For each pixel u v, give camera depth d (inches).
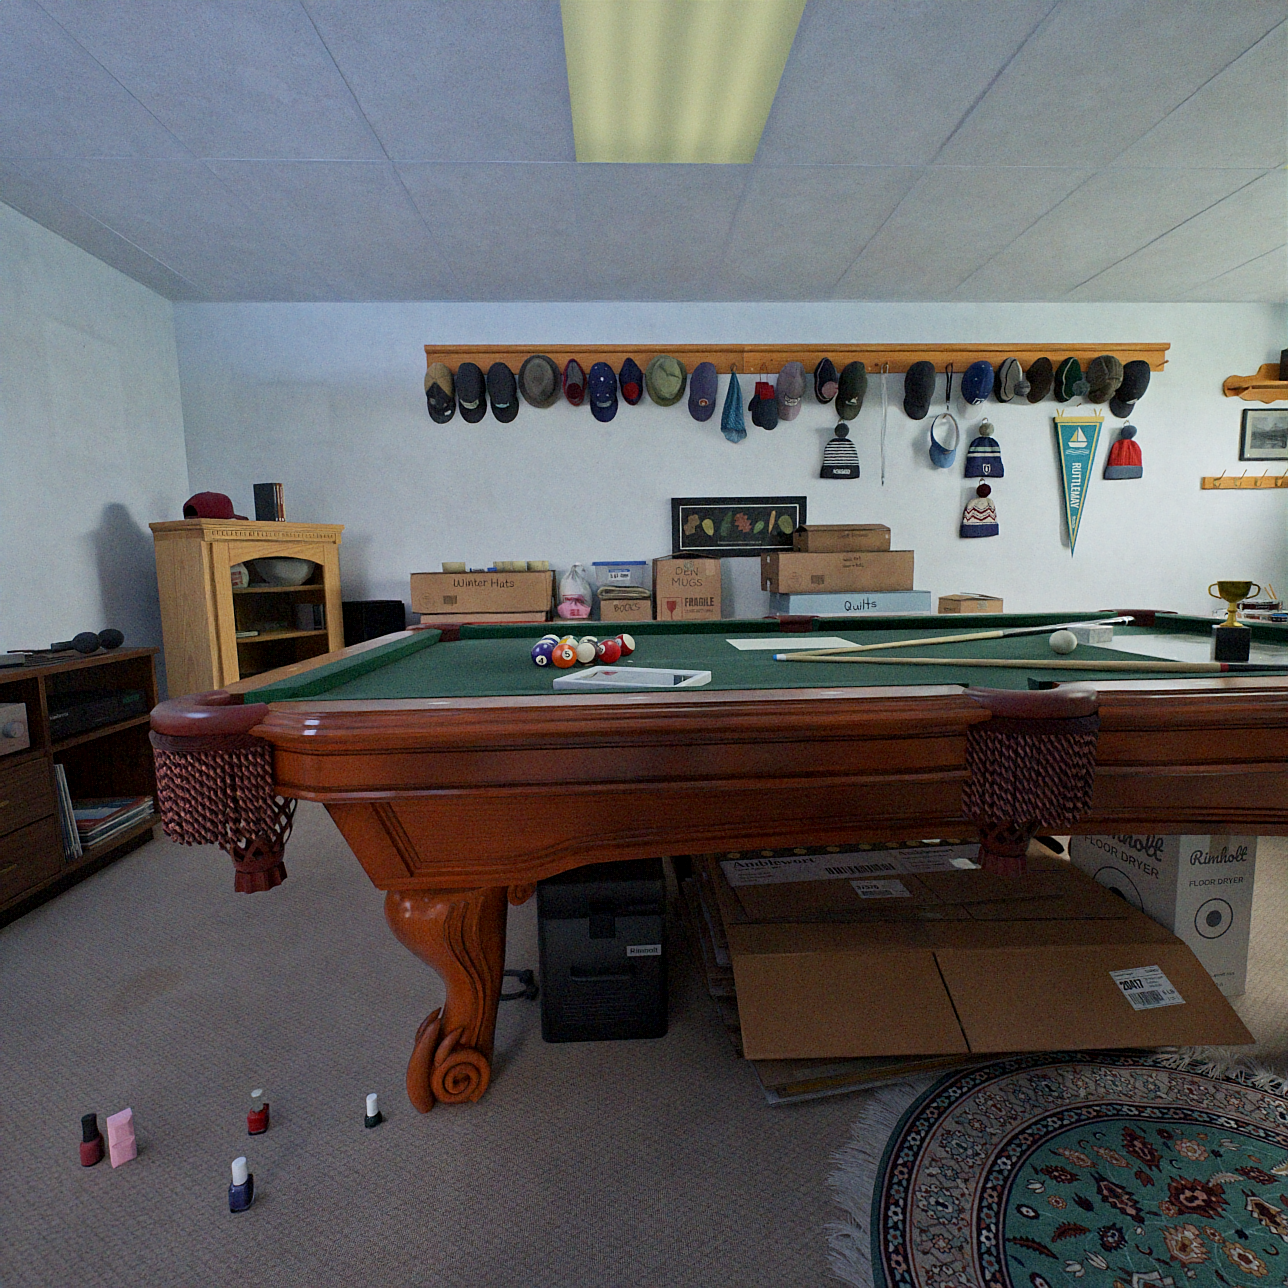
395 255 115.02
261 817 37.19
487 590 125.61
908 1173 43.31
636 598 128.91
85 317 111.06
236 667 113.89
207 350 134.42
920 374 136.44
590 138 84.31
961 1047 49.01
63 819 84.12
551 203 99.31
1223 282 132.51
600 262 118.99
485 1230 40.49
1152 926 57.97
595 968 55.52
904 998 51.87
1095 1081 50.79
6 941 73.28
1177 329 143.03
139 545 122.44
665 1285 37.23
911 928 58.31
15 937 74.05
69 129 80.90
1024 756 38.30
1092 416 143.39
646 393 139.30
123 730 99.55
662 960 55.85
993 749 37.51
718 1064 53.55
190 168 89.11
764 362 136.32
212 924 76.06
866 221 106.18
